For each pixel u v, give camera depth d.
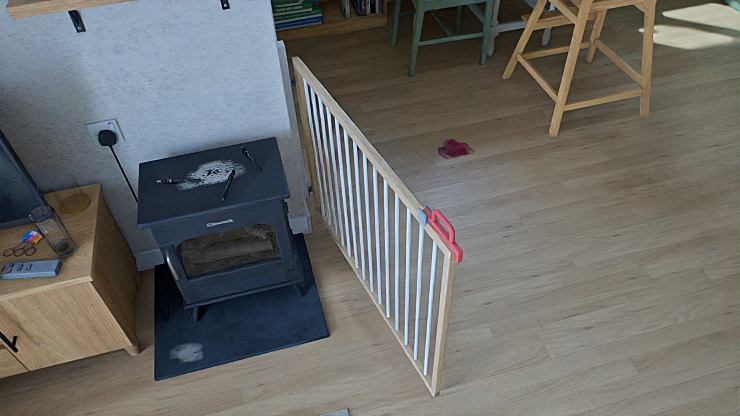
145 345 1.954
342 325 1.980
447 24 3.471
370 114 2.848
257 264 1.842
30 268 1.545
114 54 1.575
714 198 2.342
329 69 3.161
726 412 1.710
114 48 1.563
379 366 1.863
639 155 2.549
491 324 1.959
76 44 1.528
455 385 1.806
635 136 2.644
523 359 1.861
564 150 2.594
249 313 2.007
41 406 1.811
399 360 1.876
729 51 3.130
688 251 2.151
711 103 2.801
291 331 1.948
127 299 1.880
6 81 1.548
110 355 1.932
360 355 1.894
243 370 1.872
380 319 1.991
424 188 2.453
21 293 1.521
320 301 2.055
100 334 1.753
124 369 1.892
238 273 1.841
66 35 1.504
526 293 2.045
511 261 2.151
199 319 1.992
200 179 1.674
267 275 1.918
